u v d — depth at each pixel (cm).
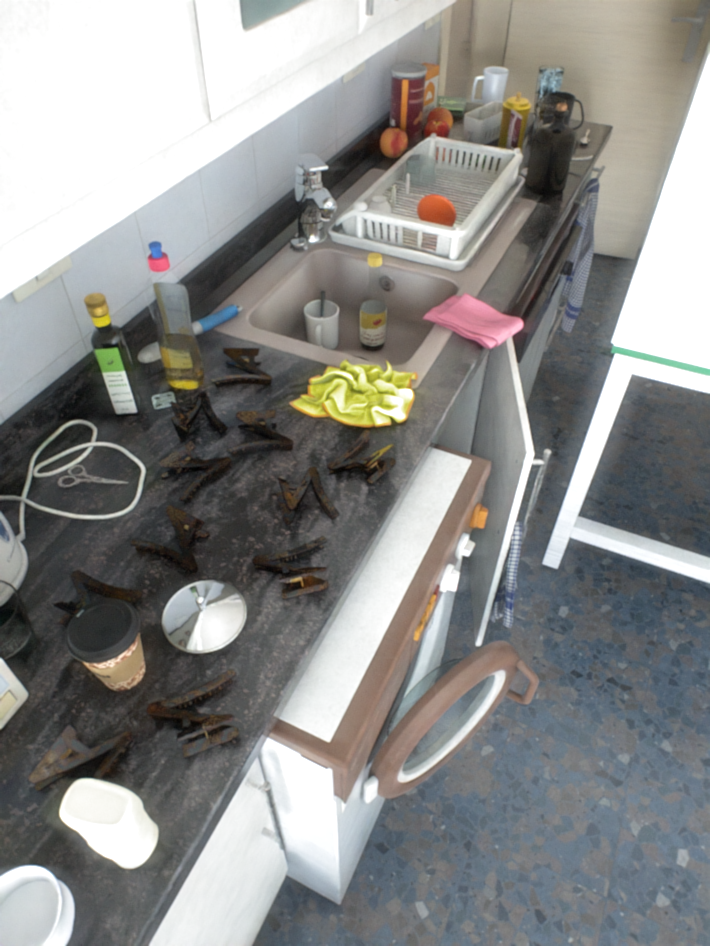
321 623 92.0
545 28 280.4
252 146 148.2
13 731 81.7
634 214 319.2
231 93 81.1
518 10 279.3
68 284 113.2
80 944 67.0
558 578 205.1
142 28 65.7
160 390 125.7
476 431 183.8
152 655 88.6
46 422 115.9
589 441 167.7
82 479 109.7
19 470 111.5
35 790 77.0
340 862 122.1
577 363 277.9
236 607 92.0
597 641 190.5
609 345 286.5
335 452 114.6
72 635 77.5
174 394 124.9
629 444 245.2
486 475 119.1
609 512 223.1
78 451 114.6
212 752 80.0
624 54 277.4
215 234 146.2
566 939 142.4
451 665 185.4
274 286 149.5
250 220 156.8
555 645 189.6
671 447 244.2
